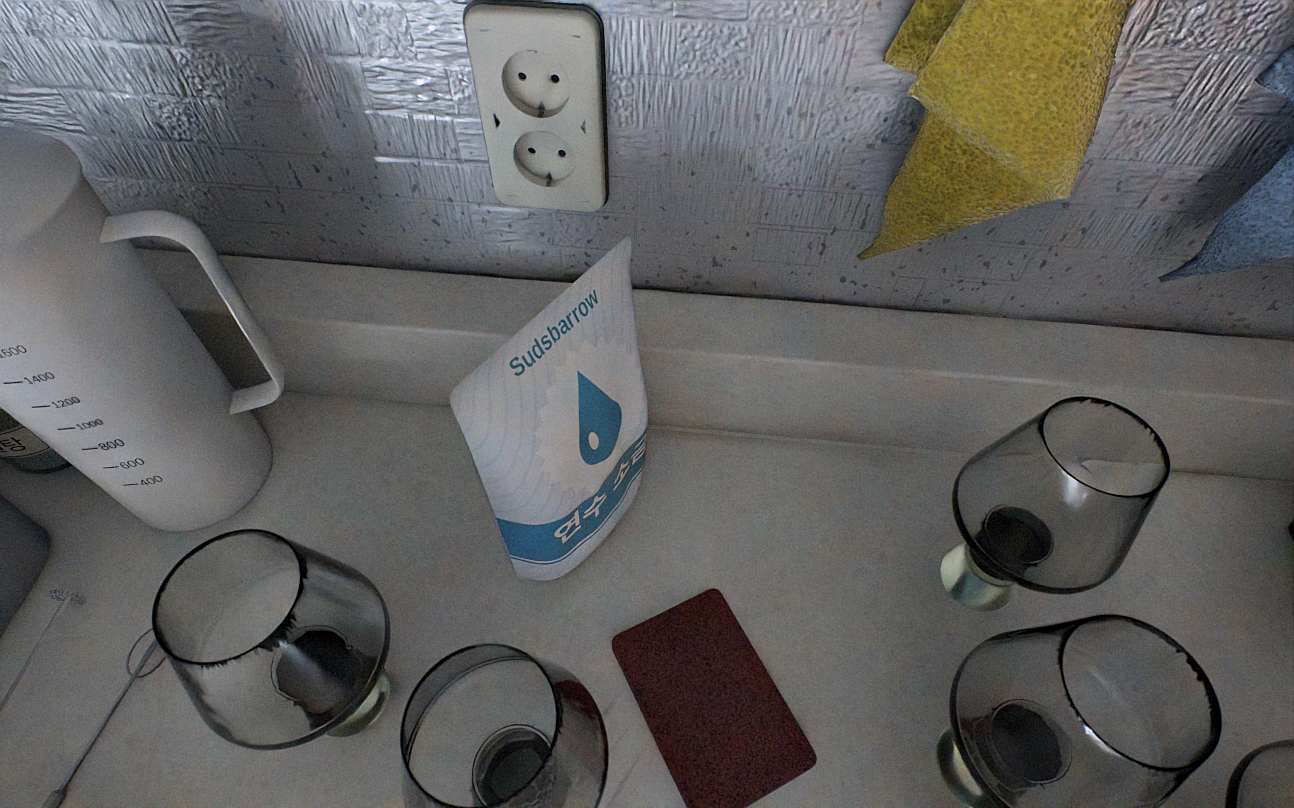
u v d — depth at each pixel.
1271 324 0.490
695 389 0.515
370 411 0.562
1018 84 0.307
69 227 0.335
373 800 0.402
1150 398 0.474
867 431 0.535
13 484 0.519
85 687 0.436
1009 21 0.295
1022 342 0.493
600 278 0.367
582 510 0.425
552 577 0.468
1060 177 0.327
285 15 0.386
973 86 0.319
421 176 0.462
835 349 0.487
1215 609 0.475
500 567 0.486
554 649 0.453
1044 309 0.500
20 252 0.318
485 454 0.348
